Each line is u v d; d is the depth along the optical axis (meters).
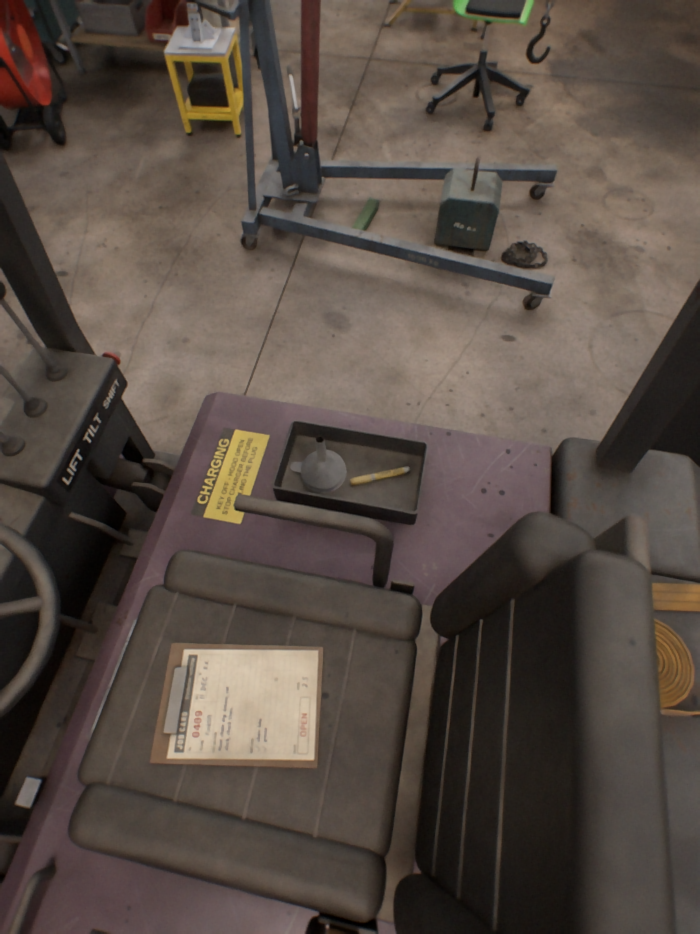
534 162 3.301
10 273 0.955
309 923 0.711
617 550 0.496
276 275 2.830
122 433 1.351
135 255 2.916
